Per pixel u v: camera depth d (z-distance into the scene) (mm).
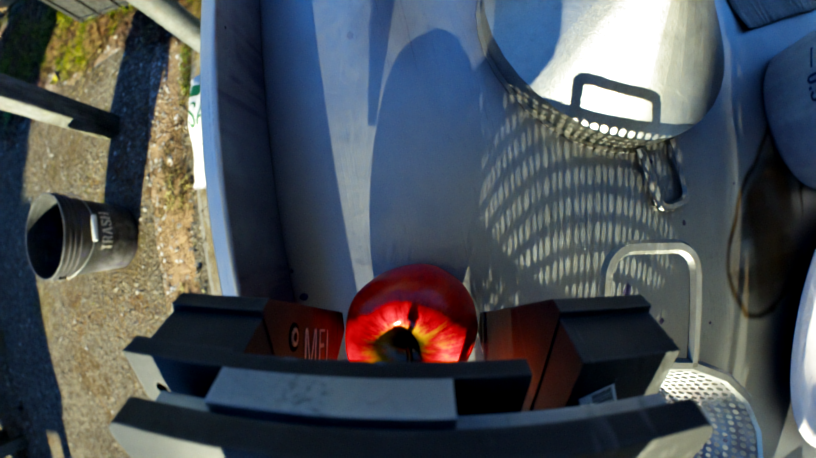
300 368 56
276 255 198
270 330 76
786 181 175
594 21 138
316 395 50
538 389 82
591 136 184
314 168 211
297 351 95
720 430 139
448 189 203
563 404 67
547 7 150
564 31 150
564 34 151
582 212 194
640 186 190
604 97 159
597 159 193
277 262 198
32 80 1304
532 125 198
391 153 206
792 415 171
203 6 157
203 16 157
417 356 146
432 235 203
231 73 172
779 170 176
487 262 200
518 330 102
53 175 1259
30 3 1351
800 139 151
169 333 66
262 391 50
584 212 194
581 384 63
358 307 156
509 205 199
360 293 162
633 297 75
